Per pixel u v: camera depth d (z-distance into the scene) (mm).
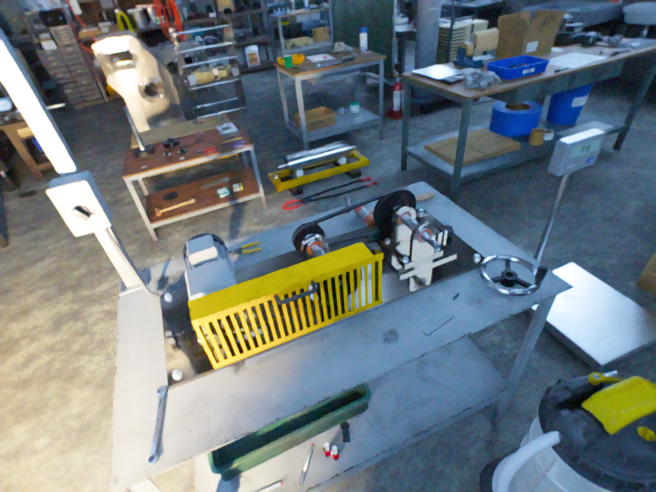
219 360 931
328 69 3264
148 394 887
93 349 2052
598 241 2336
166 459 763
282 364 918
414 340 935
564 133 3095
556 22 2732
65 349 2072
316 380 874
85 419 1723
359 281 930
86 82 6141
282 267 1190
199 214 3088
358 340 952
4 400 1851
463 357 1494
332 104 5023
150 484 791
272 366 916
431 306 1017
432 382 1423
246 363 931
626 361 1683
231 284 912
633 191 2726
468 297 1028
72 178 931
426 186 1521
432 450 1468
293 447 1274
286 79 6365
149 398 878
